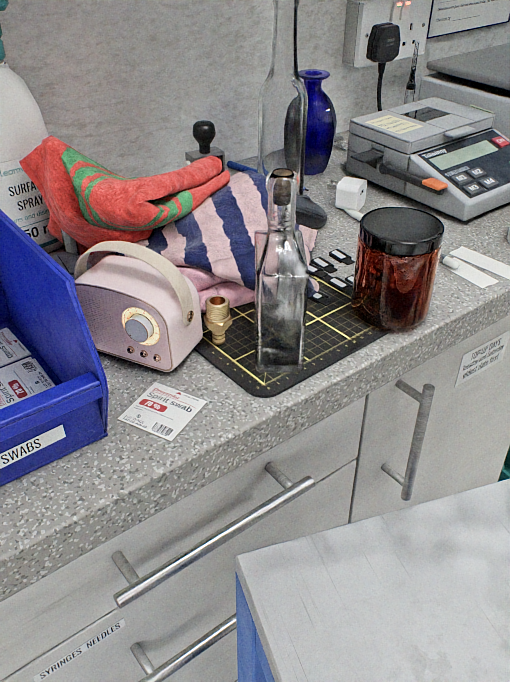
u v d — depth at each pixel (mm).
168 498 476
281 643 389
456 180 768
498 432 954
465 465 936
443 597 414
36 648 530
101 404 461
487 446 954
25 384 524
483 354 790
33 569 424
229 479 584
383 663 380
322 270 676
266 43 875
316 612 405
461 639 392
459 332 635
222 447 487
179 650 678
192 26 798
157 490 463
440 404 784
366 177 862
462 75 956
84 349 445
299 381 534
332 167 915
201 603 659
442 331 613
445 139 823
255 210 609
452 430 845
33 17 684
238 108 898
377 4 917
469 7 1073
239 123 911
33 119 635
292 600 412
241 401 518
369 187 859
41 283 472
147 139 834
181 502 556
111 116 789
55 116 748
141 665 602
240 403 516
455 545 445
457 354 747
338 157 946
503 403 910
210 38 821
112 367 552
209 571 639
